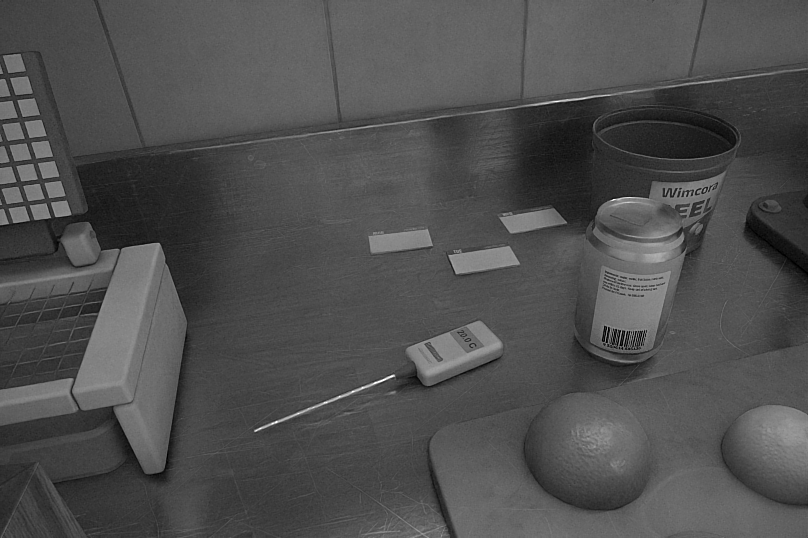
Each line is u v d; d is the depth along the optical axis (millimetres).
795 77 673
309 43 587
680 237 396
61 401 343
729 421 383
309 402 441
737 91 669
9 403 338
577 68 656
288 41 583
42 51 546
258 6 561
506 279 550
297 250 610
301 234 635
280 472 393
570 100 636
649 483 350
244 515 369
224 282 572
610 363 451
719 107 676
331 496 376
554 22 623
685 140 592
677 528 327
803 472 327
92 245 442
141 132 604
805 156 713
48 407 344
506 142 648
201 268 594
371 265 581
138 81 576
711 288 522
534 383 444
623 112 592
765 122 699
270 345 495
